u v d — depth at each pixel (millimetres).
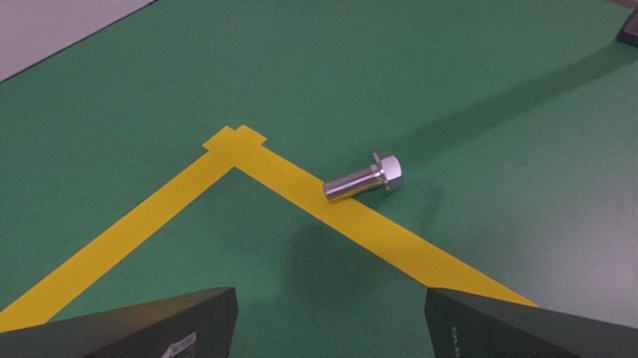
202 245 280
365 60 398
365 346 234
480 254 266
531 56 389
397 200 295
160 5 480
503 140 326
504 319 79
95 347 58
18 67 409
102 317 81
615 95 351
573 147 318
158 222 293
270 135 341
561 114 340
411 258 266
